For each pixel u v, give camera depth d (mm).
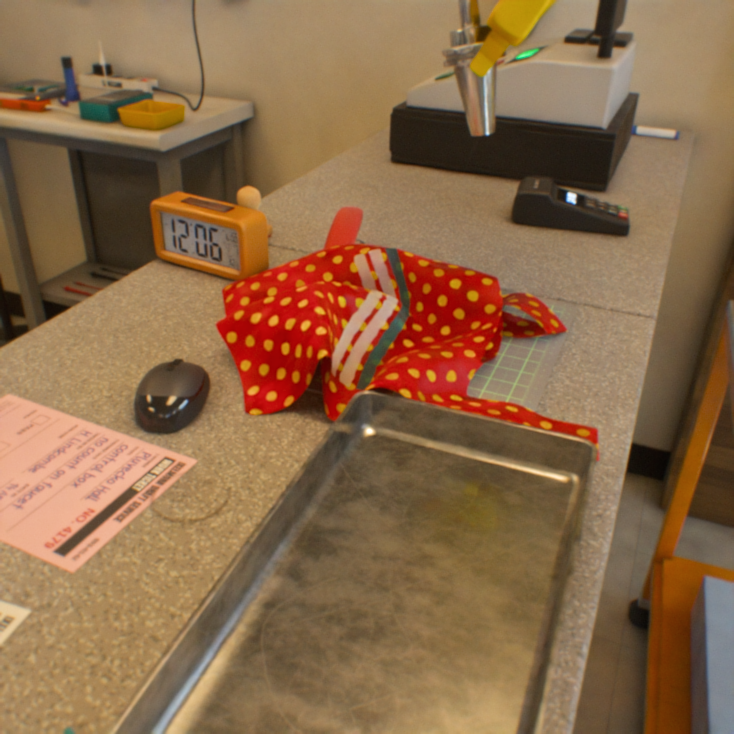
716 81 1612
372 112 1943
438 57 1814
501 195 1250
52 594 501
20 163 2500
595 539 559
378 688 442
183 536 551
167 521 564
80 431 657
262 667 452
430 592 506
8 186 2085
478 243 1063
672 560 1546
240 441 651
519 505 583
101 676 449
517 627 482
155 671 407
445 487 599
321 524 559
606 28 1165
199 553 536
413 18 1794
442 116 1319
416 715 427
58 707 431
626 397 727
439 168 1376
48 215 2561
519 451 622
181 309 864
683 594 1469
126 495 587
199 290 908
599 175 1263
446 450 640
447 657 461
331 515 568
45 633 474
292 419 681
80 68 2231
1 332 2698
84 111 1817
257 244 913
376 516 568
